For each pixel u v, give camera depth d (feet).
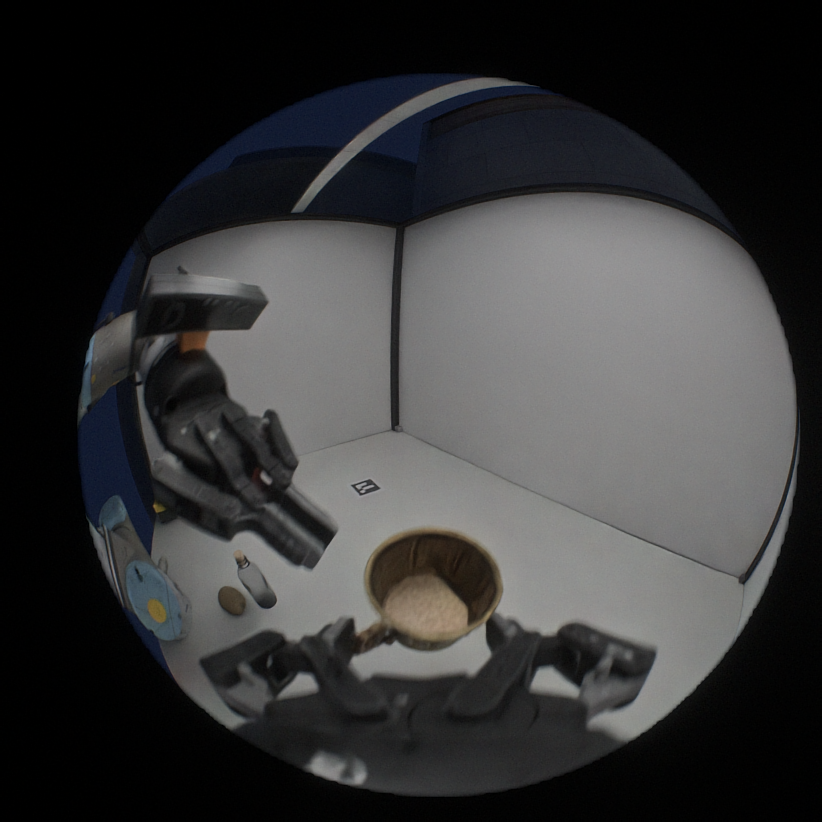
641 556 1.150
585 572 1.152
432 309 2.242
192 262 0.922
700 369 0.830
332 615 0.917
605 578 1.076
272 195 2.926
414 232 2.121
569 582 1.108
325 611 0.929
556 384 1.622
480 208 1.543
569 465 1.675
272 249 1.477
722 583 0.550
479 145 1.596
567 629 0.248
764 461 0.414
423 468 2.246
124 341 0.177
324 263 1.890
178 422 0.307
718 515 0.782
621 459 1.377
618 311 1.159
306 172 2.508
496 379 1.962
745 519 0.542
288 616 0.840
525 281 1.552
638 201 0.642
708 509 0.861
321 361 2.241
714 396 0.780
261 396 1.925
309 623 0.840
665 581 0.887
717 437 0.798
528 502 1.813
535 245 1.387
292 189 3.045
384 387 2.807
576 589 1.054
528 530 1.536
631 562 1.131
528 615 0.956
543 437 1.786
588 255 1.152
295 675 0.198
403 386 2.795
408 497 1.858
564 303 1.410
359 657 0.731
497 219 1.493
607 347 1.292
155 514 3.374
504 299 1.718
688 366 0.897
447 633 0.348
